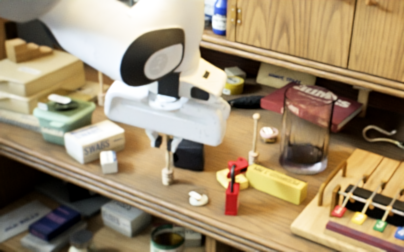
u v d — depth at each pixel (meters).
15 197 1.412
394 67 1.044
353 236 0.863
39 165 1.077
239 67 1.522
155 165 1.062
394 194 1.004
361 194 0.930
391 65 1.045
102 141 1.058
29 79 1.157
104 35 0.722
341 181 1.029
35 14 0.548
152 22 0.736
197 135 0.924
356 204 0.936
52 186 1.460
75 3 0.743
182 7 0.765
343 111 1.196
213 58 1.549
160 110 0.887
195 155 1.033
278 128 1.240
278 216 0.950
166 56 0.754
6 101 1.170
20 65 1.218
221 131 0.915
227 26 1.173
